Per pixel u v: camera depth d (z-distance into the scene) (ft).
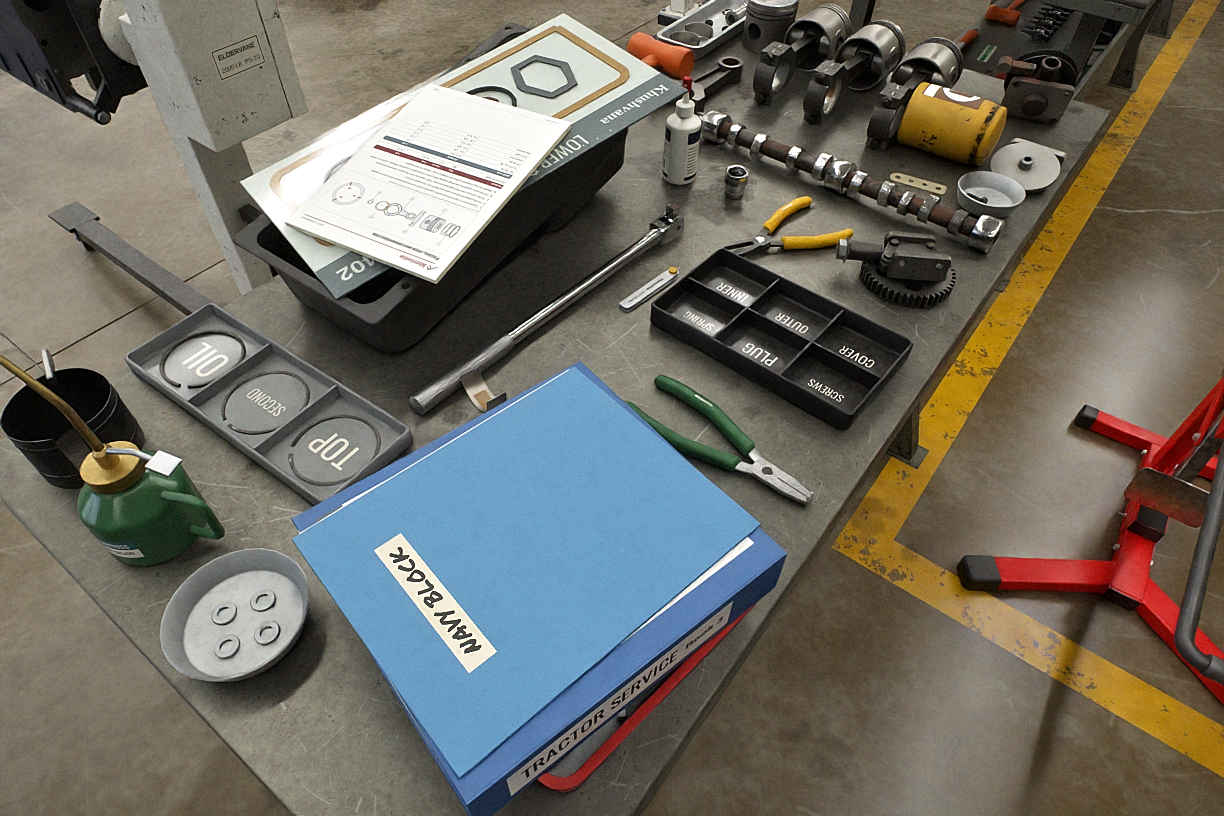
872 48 4.287
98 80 4.539
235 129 3.897
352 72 10.499
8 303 7.303
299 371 2.879
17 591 5.309
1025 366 6.805
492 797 1.667
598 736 2.004
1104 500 5.855
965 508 5.801
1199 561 4.204
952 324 3.090
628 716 2.038
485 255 3.053
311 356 2.953
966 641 5.098
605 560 1.967
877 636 5.119
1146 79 10.463
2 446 2.654
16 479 2.561
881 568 5.456
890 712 4.786
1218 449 5.066
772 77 4.138
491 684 1.752
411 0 12.148
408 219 2.804
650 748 2.000
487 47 3.486
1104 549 5.569
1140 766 4.581
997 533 5.655
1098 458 6.124
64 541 2.404
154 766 4.557
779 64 4.135
